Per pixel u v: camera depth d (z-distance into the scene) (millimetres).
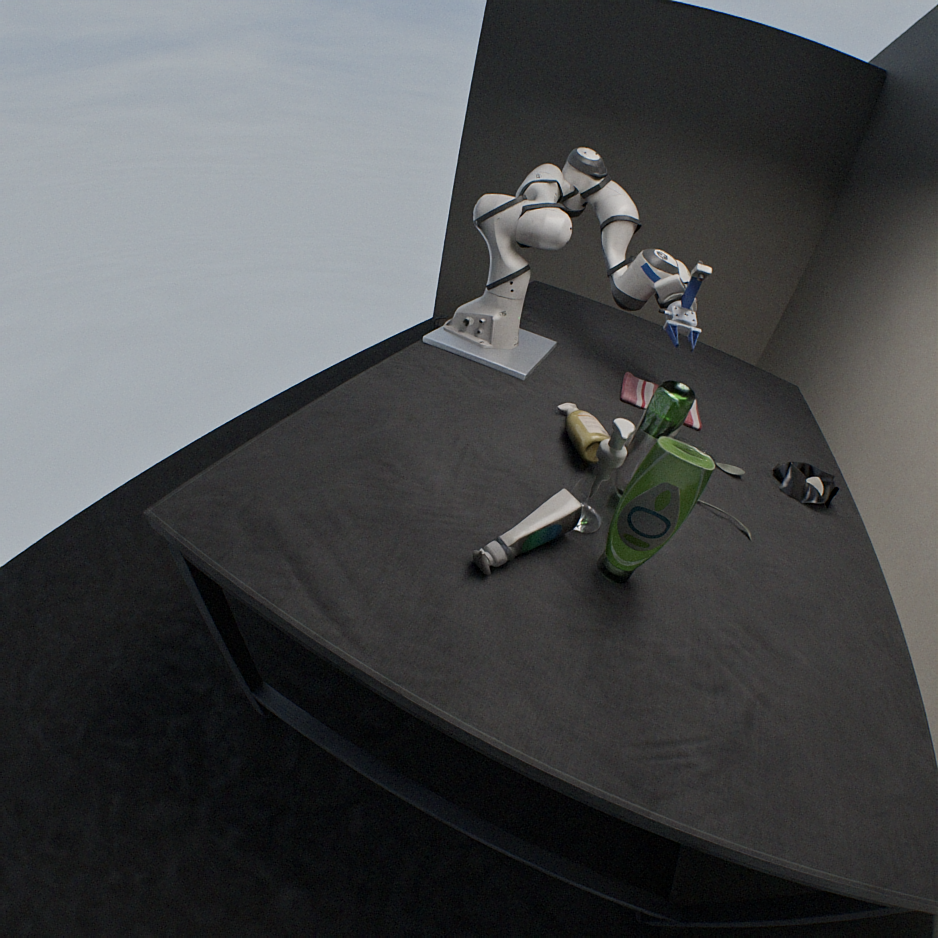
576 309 1681
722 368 1527
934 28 886
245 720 1105
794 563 731
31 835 684
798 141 1790
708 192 2190
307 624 491
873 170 1425
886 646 597
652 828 391
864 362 1214
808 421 1331
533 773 424
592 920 838
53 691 983
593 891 750
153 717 1033
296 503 634
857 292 1393
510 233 989
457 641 513
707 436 1054
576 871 777
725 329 2572
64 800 783
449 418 885
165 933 641
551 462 832
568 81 2172
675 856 978
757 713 484
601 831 1028
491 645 516
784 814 379
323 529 607
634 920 839
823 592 682
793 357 1936
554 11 1945
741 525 792
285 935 717
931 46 921
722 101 1868
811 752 442
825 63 1485
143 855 760
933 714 501
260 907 752
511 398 997
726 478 915
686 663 535
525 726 444
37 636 1085
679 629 578
